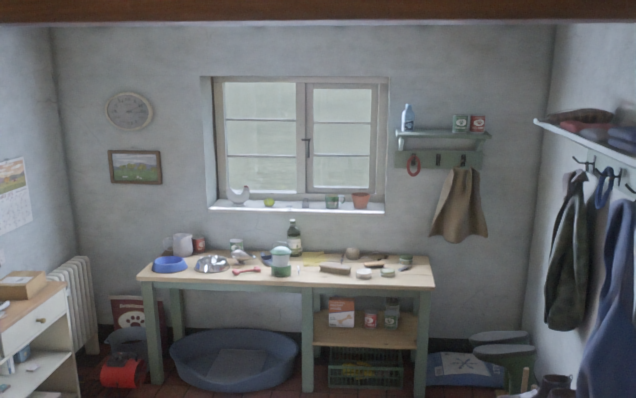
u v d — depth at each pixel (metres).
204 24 1.260
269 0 1.130
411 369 3.638
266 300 3.752
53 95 3.424
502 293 3.598
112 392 3.378
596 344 1.989
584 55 2.654
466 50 3.193
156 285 3.269
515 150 3.329
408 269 3.327
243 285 3.222
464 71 3.226
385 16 1.130
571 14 1.099
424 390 3.309
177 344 3.607
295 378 3.529
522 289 3.580
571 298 2.519
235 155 3.769
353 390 3.404
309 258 3.494
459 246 3.529
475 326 3.681
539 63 3.180
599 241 2.408
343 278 3.189
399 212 3.497
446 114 3.305
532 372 2.965
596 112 2.191
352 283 3.121
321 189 3.783
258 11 1.138
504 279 3.570
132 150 3.530
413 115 3.192
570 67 2.854
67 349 3.138
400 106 3.313
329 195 3.621
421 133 3.150
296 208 3.591
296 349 3.521
